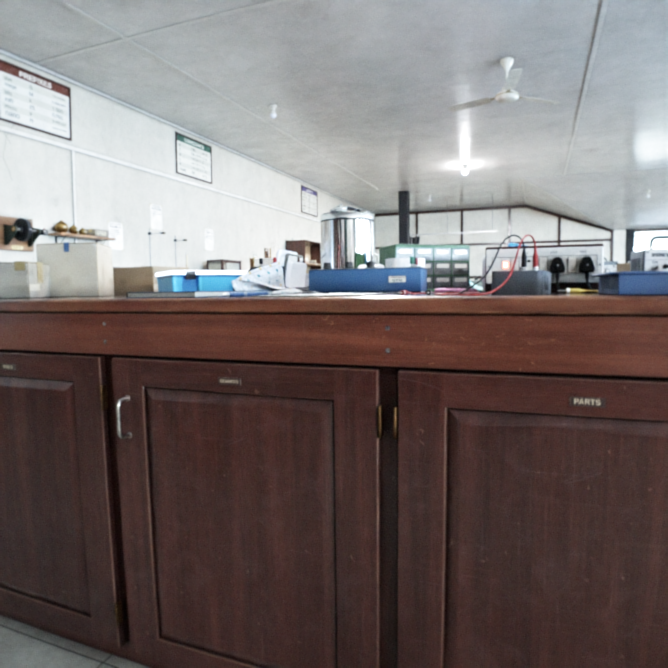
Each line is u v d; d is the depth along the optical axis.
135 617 1.130
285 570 0.978
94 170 5.284
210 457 1.018
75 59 4.513
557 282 1.301
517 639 0.831
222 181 7.478
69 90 4.933
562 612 0.803
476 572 0.847
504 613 0.836
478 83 5.244
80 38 4.133
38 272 1.725
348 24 4.034
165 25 3.982
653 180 9.495
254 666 1.029
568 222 12.701
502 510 0.825
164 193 6.312
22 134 4.483
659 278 0.737
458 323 0.830
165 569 1.085
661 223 11.686
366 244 1.892
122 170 5.651
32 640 1.306
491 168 9.050
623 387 0.749
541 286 0.885
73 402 1.148
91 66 4.673
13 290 1.648
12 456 1.230
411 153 8.018
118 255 5.632
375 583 0.915
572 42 4.319
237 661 1.044
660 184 9.640
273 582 0.990
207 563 1.043
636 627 0.765
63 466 1.169
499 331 0.809
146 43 4.270
